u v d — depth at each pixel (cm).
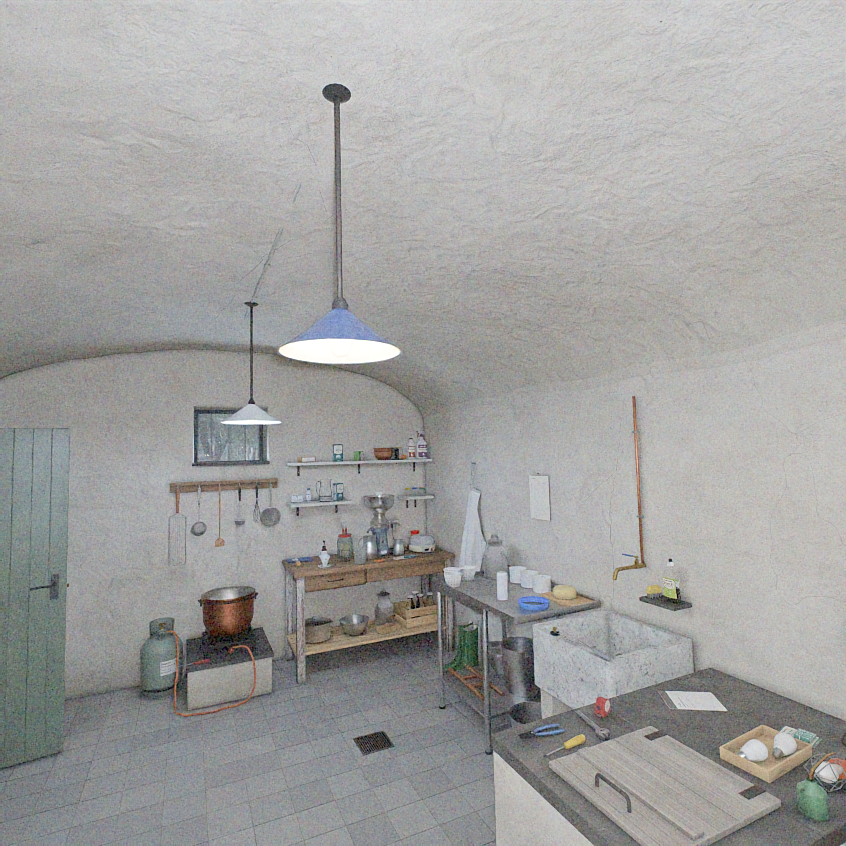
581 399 308.7
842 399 185.8
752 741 161.8
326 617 435.5
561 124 139.3
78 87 121.7
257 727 329.5
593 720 188.3
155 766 290.2
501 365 352.7
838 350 186.6
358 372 485.1
